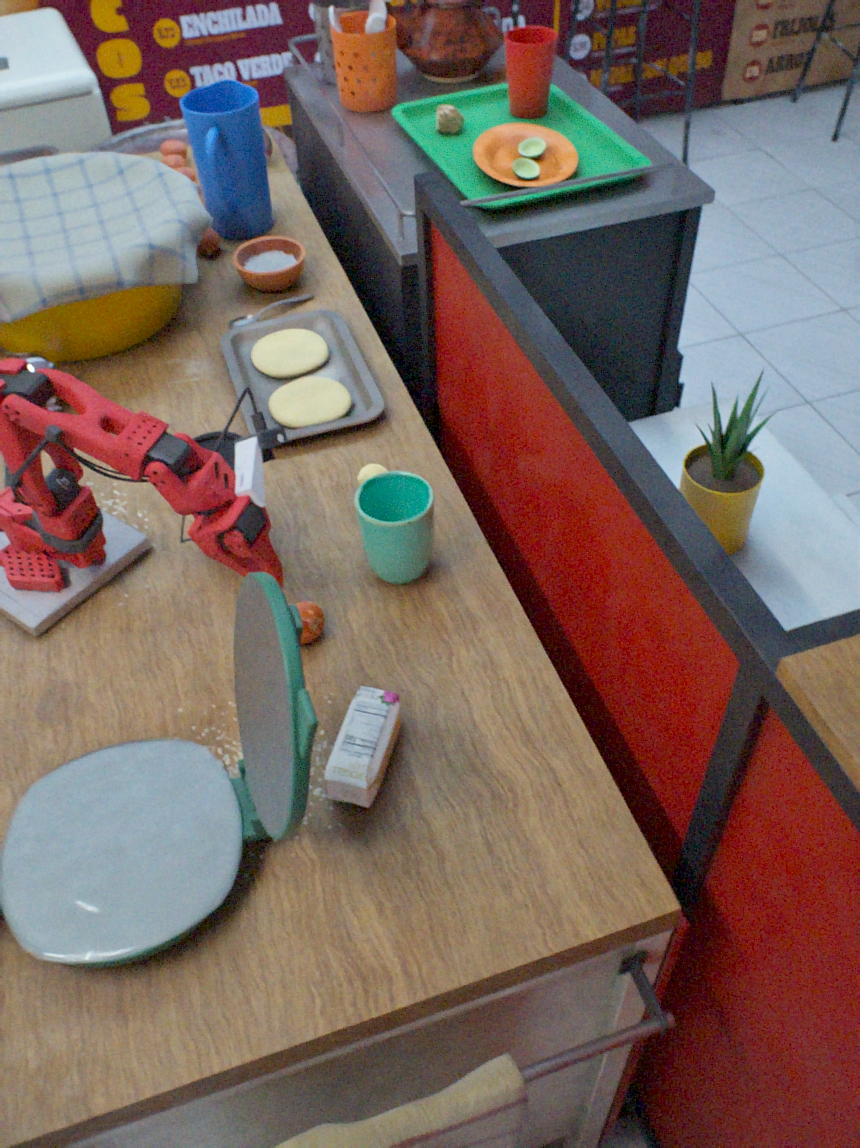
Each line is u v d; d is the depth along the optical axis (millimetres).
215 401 1265
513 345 1044
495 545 1321
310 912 795
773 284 2990
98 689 956
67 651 990
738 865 834
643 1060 1274
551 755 887
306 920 790
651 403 1677
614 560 926
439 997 753
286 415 1215
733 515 1234
